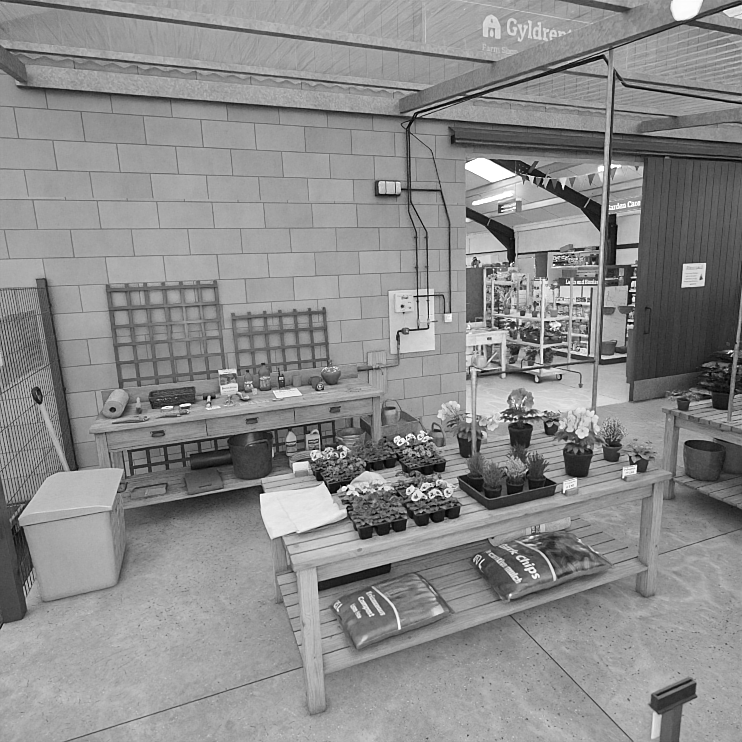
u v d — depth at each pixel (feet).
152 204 13.759
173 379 14.491
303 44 14.382
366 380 16.963
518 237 51.474
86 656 7.996
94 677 7.562
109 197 13.365
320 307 15.956
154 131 13.480
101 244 13.484
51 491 9.881
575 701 6.816
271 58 14.143
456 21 15.785
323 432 16.722
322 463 8.724
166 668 7.683
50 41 12.295
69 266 13.305
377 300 16.613
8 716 6.933
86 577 9.574
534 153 17.806
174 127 13.633
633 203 29.614
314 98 14.655
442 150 16.536
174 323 14.323
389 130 15.783
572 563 8.347
